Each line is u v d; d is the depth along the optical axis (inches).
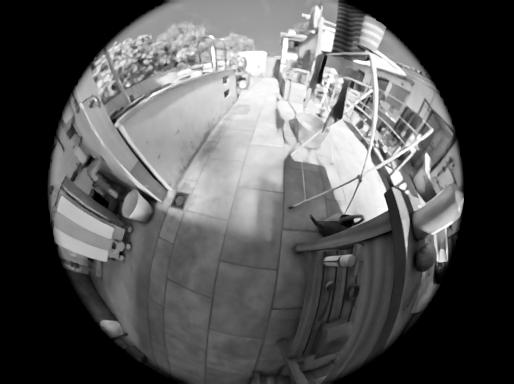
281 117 67.42
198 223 31.95
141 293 15.88
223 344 11.89
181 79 25.73
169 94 22.23
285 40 80.53
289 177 41.42
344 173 43.94
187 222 31.84
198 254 27.22
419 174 16.92
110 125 9.41
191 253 27.13
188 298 19.77
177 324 13.41
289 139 53.91
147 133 20.49
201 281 23.23
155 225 30.08
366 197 37.60
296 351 6.80
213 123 57.74
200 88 35.51
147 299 15.68
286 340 13.12
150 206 31.48
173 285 21.09
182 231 30.22
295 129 55.33
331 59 121.81
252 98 90.27
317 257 19.42
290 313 18.79
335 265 14.81
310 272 17.89
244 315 18.76
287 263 26.87
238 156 46.40
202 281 23.27
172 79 59.86
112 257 15.02
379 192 39.17
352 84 8.48
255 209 34.92
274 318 18.19
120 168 17.97
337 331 6.89
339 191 38.82
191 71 58.22
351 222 26.49
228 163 44.28
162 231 29.46
